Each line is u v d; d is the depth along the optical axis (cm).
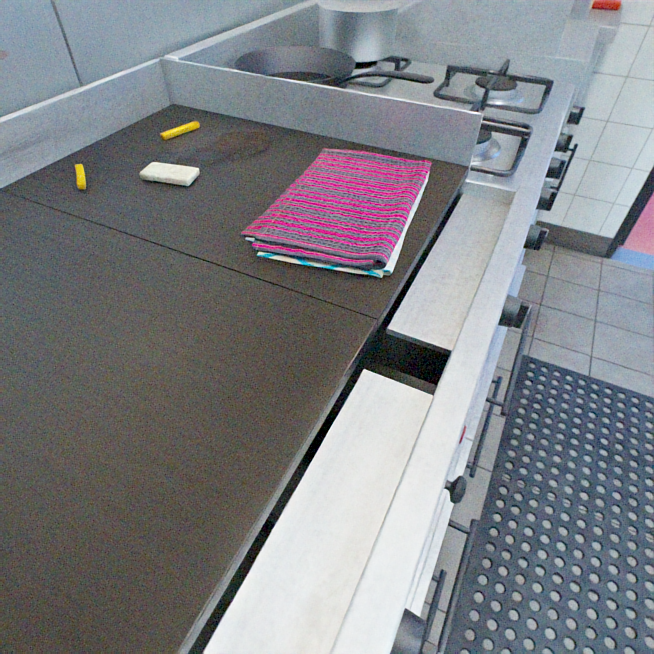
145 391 35.8
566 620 103.0
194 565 26.8
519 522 118.0
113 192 57.7
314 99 67.5
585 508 121.2
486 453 132.5
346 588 29.4
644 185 175.2
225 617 28.3
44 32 60.6
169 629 24.6
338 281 45.4
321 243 47.4
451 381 38.1
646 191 176.1
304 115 69.9
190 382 36.4
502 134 81.1
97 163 63.4
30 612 25.1
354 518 32.6
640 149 168.4
